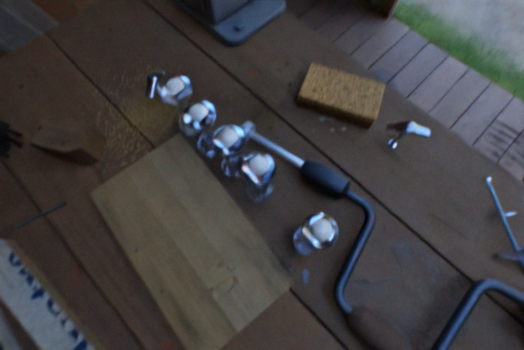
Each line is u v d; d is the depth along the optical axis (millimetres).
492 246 355
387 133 409
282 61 452
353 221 367
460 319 301
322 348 318
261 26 466
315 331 324
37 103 427
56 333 308
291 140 406
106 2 496
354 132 410
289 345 319
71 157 366
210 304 318
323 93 398
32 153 399
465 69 1512
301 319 328
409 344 298
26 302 319
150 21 482
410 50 1555
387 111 421
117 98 430
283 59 454
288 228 364
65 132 360
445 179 385
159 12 489
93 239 359
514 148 1356
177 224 348
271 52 458
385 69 1513
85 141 359
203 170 372
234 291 323
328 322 327
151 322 327
